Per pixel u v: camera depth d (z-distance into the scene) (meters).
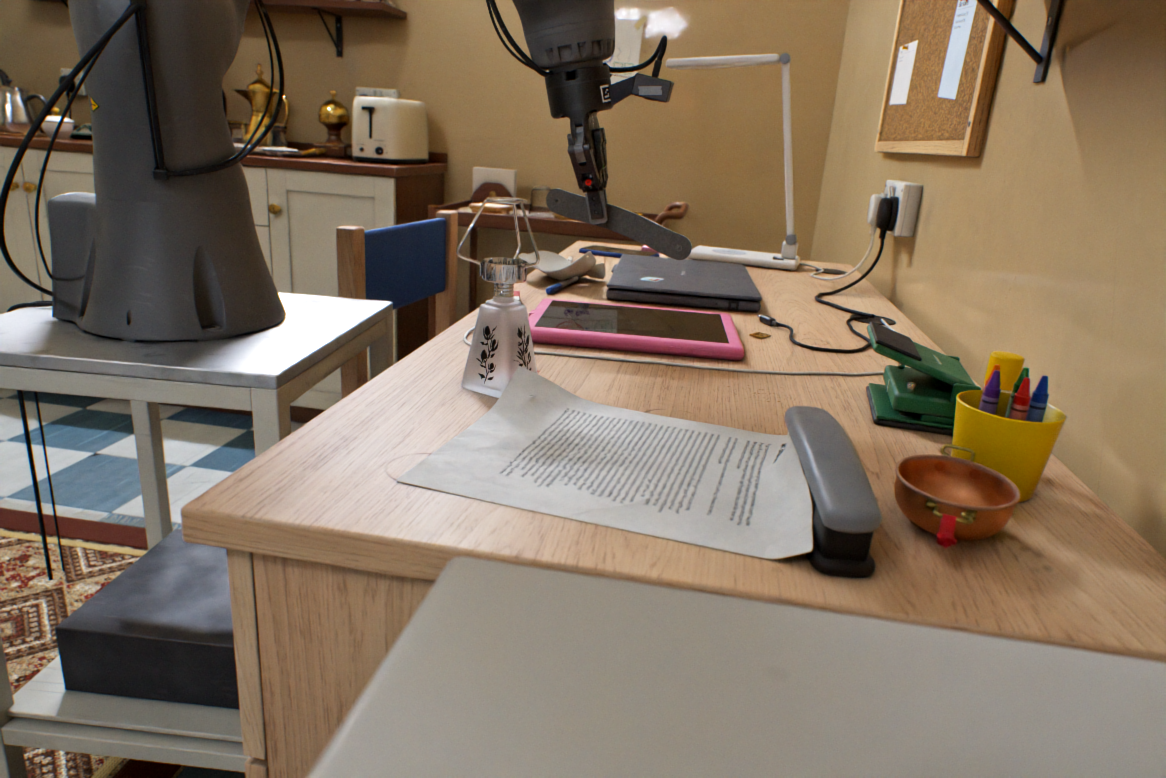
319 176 2.290
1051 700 0.266
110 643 1.017
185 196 0.899
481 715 0.241
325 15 2.593
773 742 0.239
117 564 1.728
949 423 0.692
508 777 0.219
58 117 2.430
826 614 0.306
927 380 0.740
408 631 0.280
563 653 0.273
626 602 0.305
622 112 2.522
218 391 0.830
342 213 2.319
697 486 0.551
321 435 0.598
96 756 1.219
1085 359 0.668
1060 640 0.405
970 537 0.488
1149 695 0.272
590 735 0.236
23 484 2.062
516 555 0.448
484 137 2.621
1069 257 0.720
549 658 0.270
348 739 0.229
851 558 0.451
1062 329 0.717
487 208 2.280
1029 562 0.480
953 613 0.420
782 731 0.243
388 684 0.252
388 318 1.175
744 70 2.424
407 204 2.376
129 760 1.214
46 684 1.057
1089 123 0.711
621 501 0.522
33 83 2.841
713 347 0.877
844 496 0.449
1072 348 0.694
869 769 0.231
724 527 0.496
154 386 0.835
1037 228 0.798
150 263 0.899
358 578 0.483
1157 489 0.547
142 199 0.886
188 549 1.216
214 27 0.863
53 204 0.939
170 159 0.877
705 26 2.407
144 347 0.883
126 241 0.897
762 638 0.289
